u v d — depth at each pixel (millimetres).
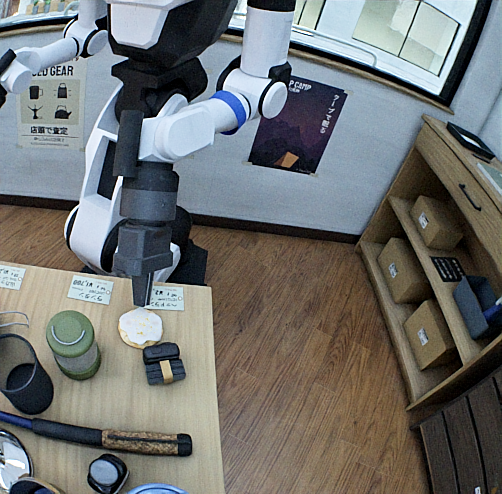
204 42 659
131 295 604
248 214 1819
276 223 1883
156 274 1129
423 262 1416
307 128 1490
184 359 548
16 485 250
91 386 466
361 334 1597
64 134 1348
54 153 1406
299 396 1303
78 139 1381
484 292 1284
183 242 1336
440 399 1335
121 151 457
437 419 1111
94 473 323
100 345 519
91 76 1185
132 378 498
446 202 1788
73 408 430
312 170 1657
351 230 1979
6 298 510
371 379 1430
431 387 1355
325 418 1254
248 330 1466
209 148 1518
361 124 1492
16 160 1383
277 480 1033
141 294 534
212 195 1707
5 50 974
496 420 819
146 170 481
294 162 1615
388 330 1650
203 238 1769
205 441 459
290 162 1613
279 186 1710
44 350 477
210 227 1837
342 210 1862
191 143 502
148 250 506
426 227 1514
